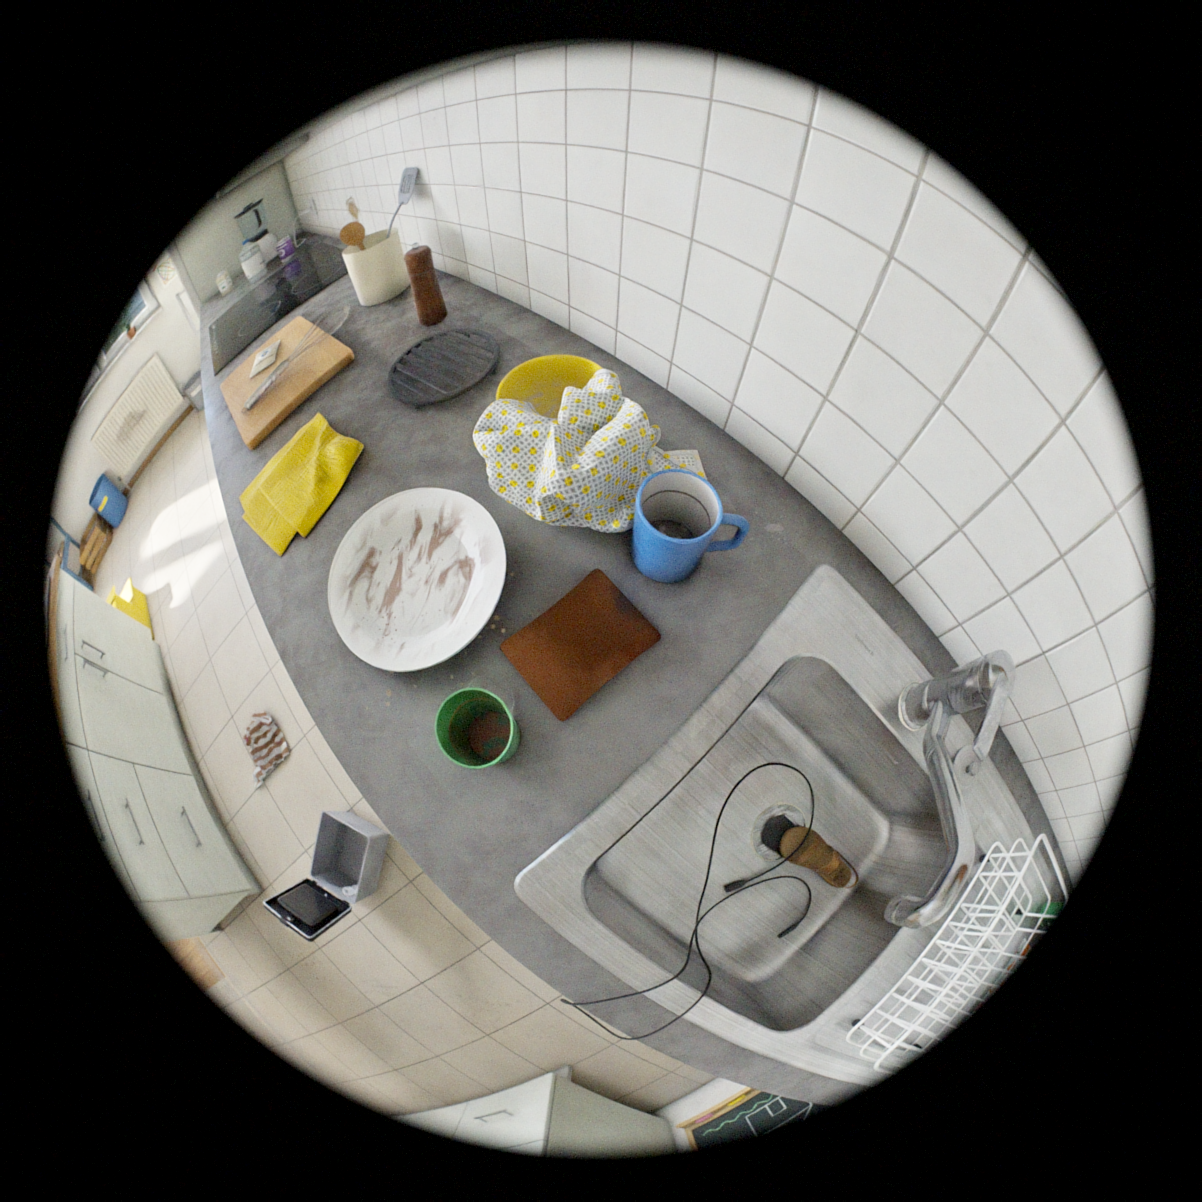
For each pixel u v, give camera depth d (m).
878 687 0.446
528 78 0.209
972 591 0.378
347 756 0.413
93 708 0.578
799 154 0.183
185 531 1.549
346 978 0.919
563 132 0.293
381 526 0.486
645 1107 0.721
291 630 0.460
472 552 0.480
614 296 0.513
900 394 0.319
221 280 0.848
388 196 0.599
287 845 1.104
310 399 0.601
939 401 0.285
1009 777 0.392
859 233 0.219
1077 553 0.212
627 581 0.489
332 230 0.925
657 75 0.160
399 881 1.110
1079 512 0.191
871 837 0.540
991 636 0.379
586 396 0.480
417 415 0.574
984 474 0.286
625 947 0.349
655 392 0.590
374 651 0.428
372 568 0.480
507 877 0.378
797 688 0.548
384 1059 0.751
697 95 0.171
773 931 0.493
